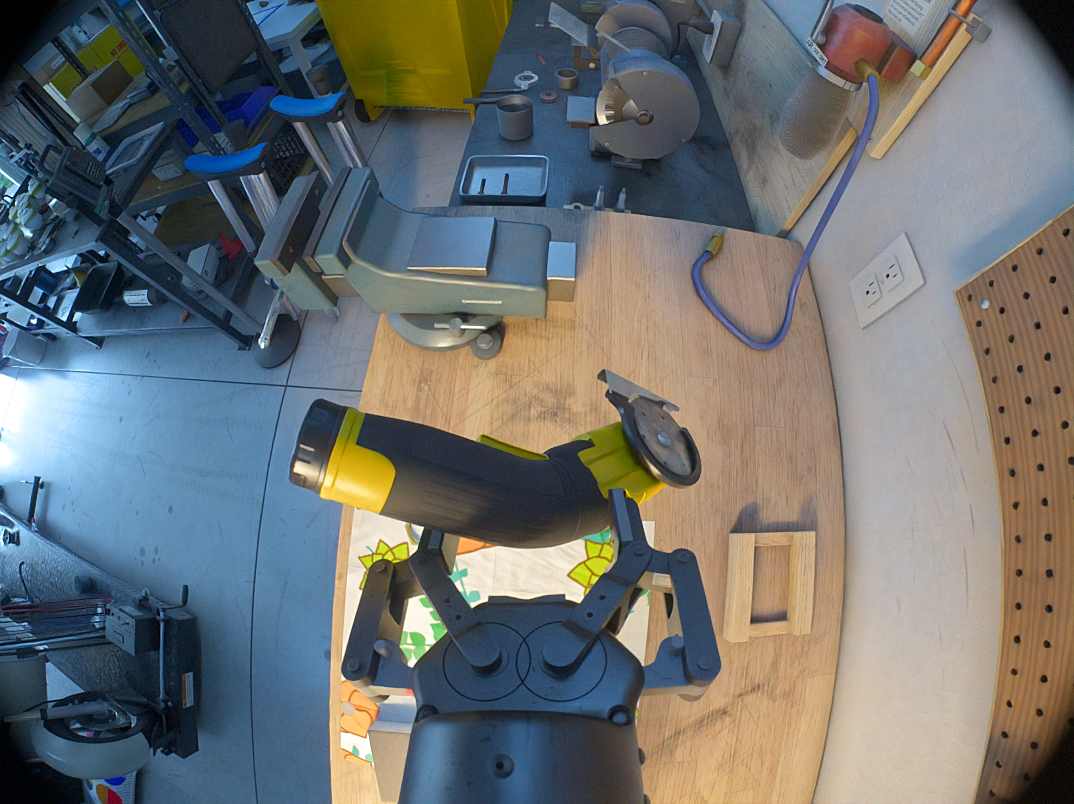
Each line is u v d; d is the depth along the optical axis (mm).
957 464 241
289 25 1228
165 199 1247
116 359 1524
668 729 336
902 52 210
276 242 328
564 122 737
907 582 277
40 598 947
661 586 156
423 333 454
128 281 1426
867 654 304
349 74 1551
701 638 119
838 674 338
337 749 329
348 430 142
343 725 339
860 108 313
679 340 468
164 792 863
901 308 322
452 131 1852
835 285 443
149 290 1283
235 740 997
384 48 1396
